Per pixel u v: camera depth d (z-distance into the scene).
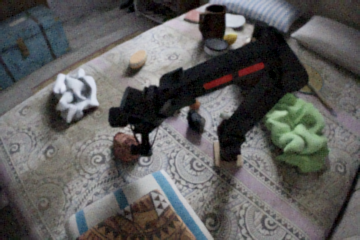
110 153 0.740
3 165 0.705
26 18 1.731
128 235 0.480
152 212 0.509
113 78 0.965
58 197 0.641
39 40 1.733
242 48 0.413
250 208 0.623
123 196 0.577
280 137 0.710
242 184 0.671
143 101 0.473
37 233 0.576
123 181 0.681
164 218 0.500
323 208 0.616
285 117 0.765
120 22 2.336
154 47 1.107
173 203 0.539
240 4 1.254
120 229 0.487
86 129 0.796
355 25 1.218
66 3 2.777
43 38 1.751
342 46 0.984
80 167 0.704
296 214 0.607
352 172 0.697
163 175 0.604
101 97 0.895
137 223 0.496
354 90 0.932
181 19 1.293
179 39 1.149
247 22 1.280
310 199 0.634
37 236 0.571
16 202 0.632
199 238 0.503
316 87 0.925
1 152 0.738
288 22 1.163
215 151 0.726
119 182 0.679
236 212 0.618
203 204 0.635
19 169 0.694
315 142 0.683
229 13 1.349
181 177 0.691
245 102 0.536
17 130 0.796
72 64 1.889
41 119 0.832
